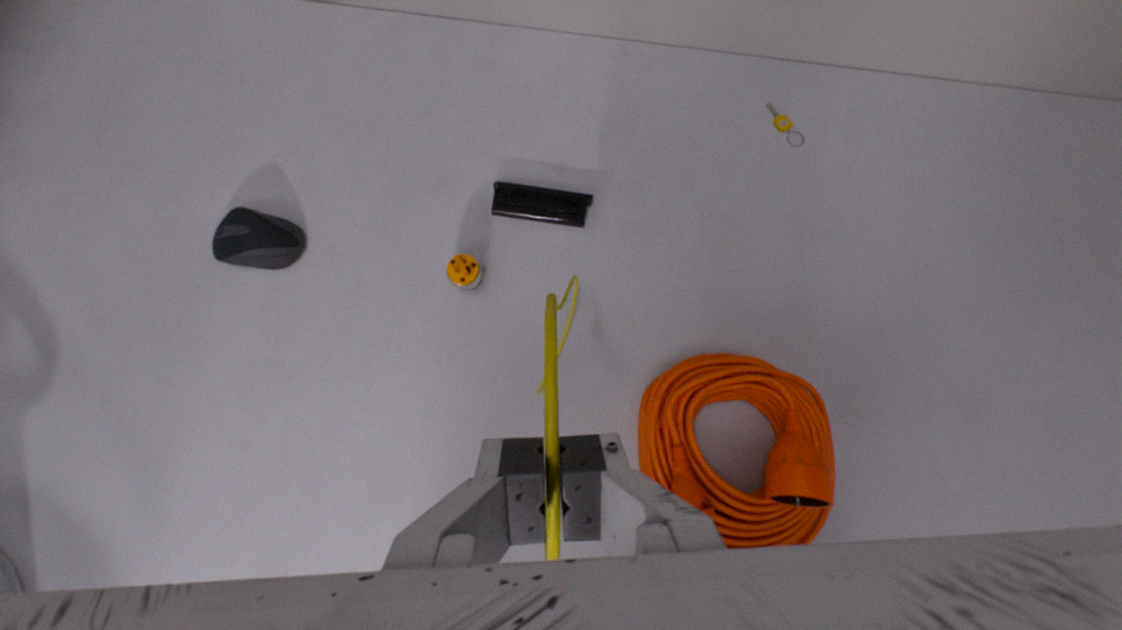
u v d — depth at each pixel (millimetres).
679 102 617
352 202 549
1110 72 629
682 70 630
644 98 615
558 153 585
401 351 511
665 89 621
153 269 512
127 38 578
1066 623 52
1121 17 550
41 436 464
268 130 562
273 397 490
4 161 528
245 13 599
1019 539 64
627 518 89
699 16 591
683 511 81
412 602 55
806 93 637
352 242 537
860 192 606
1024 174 632
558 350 522
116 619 54
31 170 528
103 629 53
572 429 506
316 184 551
